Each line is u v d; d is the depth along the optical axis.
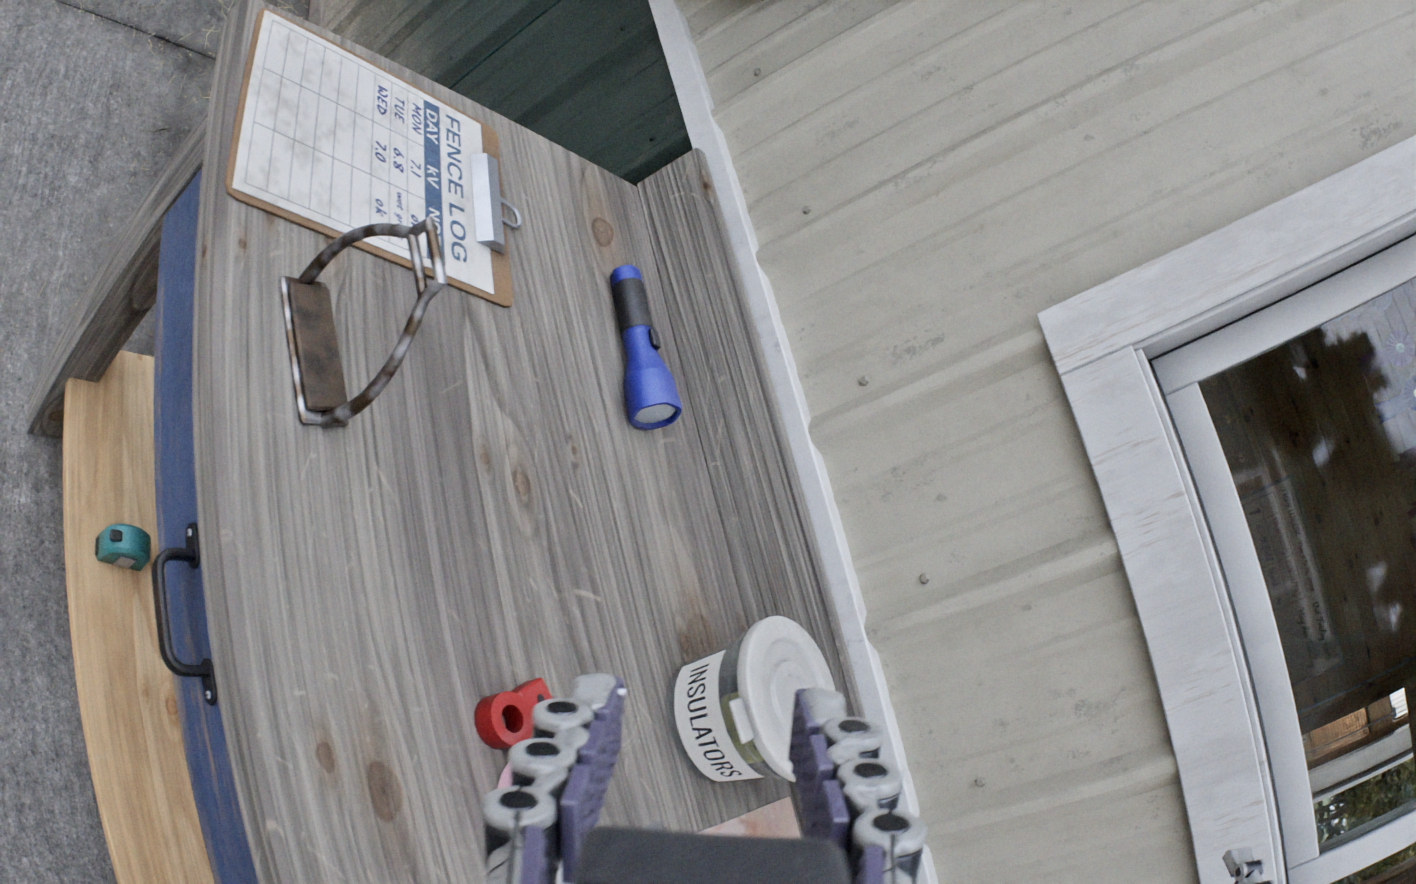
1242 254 0.770
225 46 0.663
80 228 1.261
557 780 0.178
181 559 0.586
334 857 0.472
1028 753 0.839
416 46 1.642
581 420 0.876
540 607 0.728
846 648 0.927
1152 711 0.777
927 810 0.883
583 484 0.840
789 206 1.099
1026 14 0.956
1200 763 0.718
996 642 0.881
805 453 1.012
